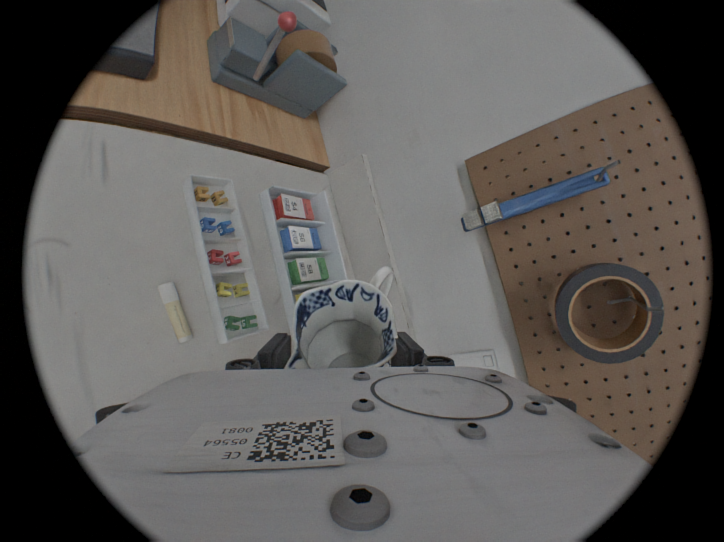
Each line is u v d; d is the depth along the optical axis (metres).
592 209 0.351
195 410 0.051
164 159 0.342
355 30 0.555
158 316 0.299
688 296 0.293
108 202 0.282
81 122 0.267
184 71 0.388
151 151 0.331
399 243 0.540
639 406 0.329
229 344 0.354
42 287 0.218
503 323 0.448
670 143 0.288
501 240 0.420
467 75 0.443
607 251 0.345
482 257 0.458
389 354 0.143
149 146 0.330
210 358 0.332
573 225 0.365
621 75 0.324
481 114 0.439
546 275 0.389
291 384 0.066
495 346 0.457
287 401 0.055
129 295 0.281
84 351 0.237
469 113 0.449
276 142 0.507
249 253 0.385
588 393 0.366
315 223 0.483
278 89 0.480
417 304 0.529
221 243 0.377
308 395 0.058
